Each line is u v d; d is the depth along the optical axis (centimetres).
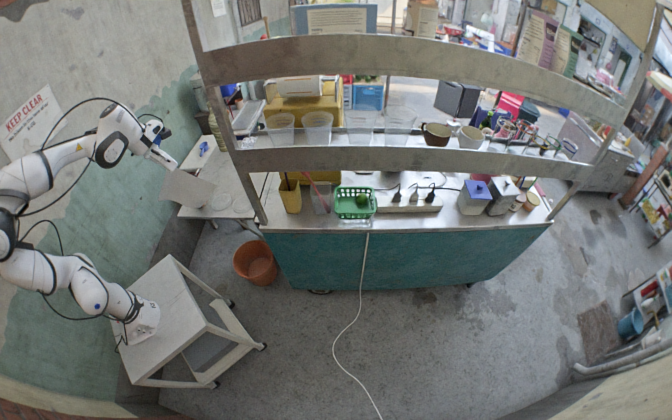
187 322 67.4
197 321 68.1
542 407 68.7
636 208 178.4
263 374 114.2
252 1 233.2
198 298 144.9
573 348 98.3
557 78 34.0
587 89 33.1
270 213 86.3
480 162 56.5
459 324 130.0
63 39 37.0
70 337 48.1
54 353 35.6
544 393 84.4
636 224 159.5
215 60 37.2
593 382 58.1
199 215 86.4
